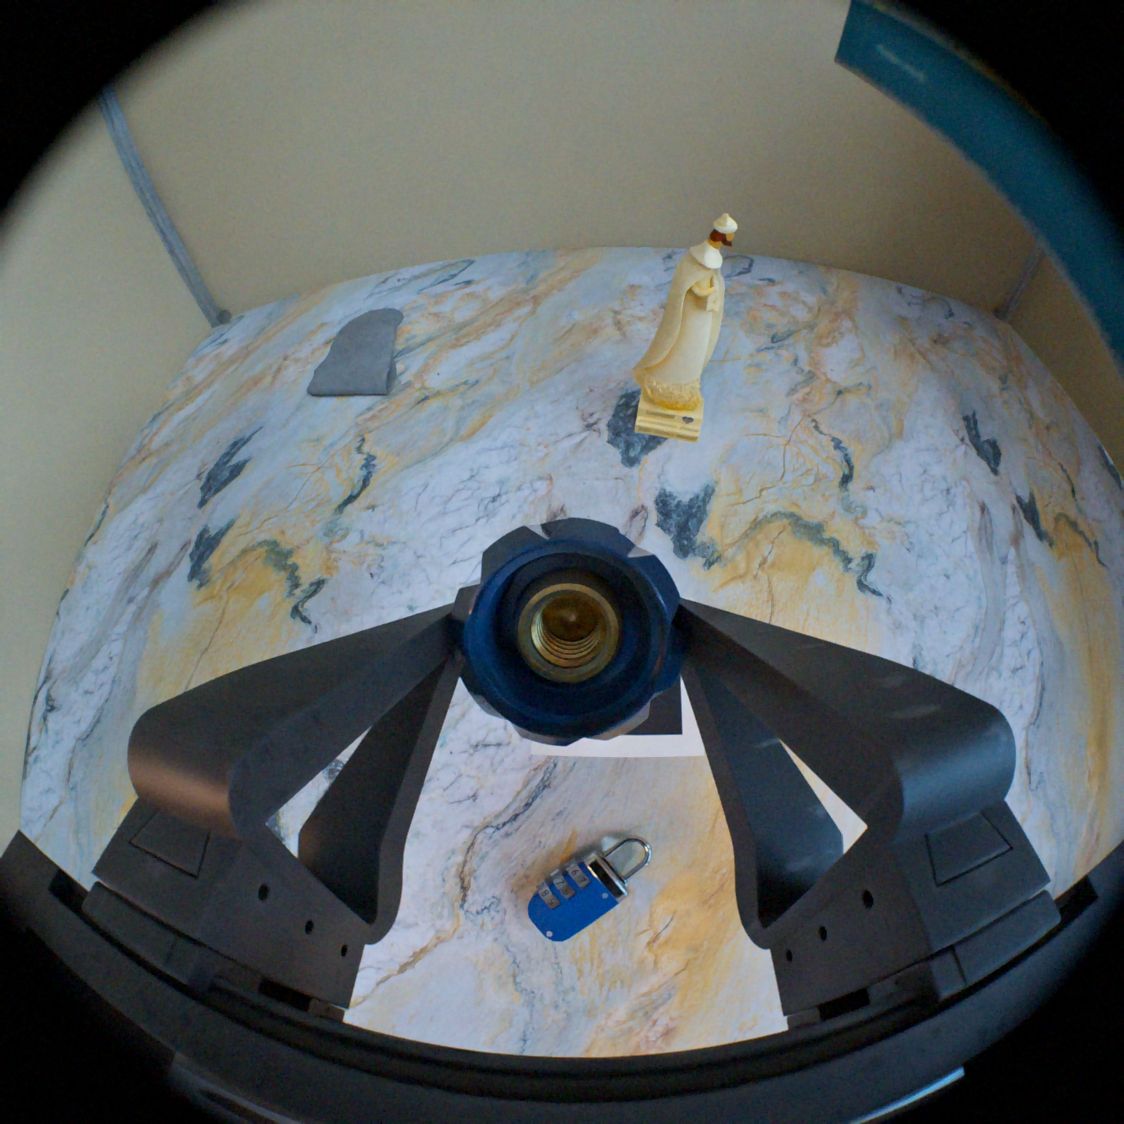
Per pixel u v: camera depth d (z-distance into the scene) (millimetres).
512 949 175
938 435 330
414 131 354
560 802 214
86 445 329
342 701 53
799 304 440
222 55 180
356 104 305
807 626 252
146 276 366
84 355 299
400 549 296
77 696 243
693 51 263
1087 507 280
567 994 161
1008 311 460
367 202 432
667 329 259
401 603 276
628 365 378
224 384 434
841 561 272
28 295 186
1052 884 129
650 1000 156
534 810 213
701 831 201
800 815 60
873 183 369
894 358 390
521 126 364
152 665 259
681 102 327
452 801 216
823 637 247
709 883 187
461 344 411
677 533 290
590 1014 154
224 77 209
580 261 497
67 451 300
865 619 250
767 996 148
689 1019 147
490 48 267
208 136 275
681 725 230
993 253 390
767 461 317
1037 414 355
